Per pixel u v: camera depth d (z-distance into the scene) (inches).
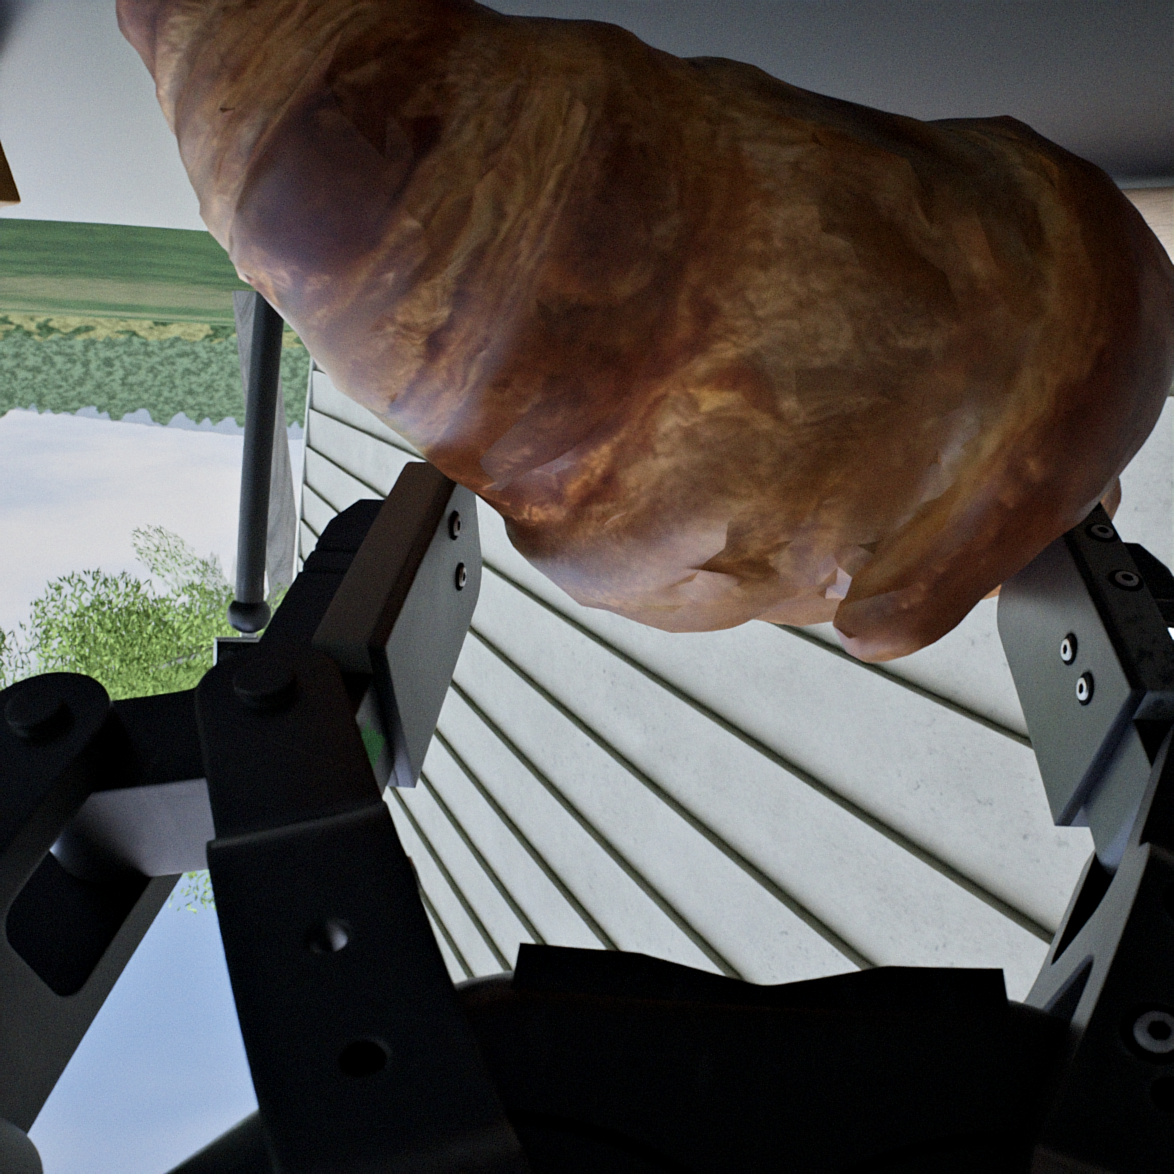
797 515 3.50
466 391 3.23
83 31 7.06
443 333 3.11
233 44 2.79
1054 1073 2.03
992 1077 2.13
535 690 71.38
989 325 3.11
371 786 2.87
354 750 2.98
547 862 71.11
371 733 3.51
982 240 3.06
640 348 3.14
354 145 2.80
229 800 2.81
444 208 2.88
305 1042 2.01
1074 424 3.05
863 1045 2.22
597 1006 2.33
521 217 2.88
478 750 83.29
